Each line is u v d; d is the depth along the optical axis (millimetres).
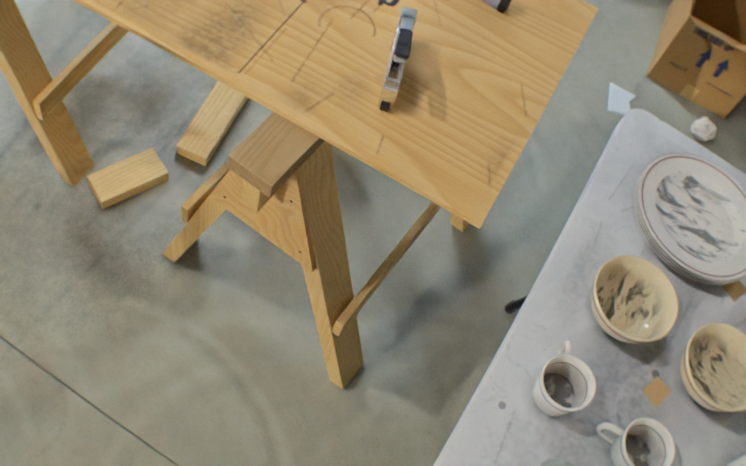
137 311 1901
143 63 2253
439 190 1285
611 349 1240
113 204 2020
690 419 1206
